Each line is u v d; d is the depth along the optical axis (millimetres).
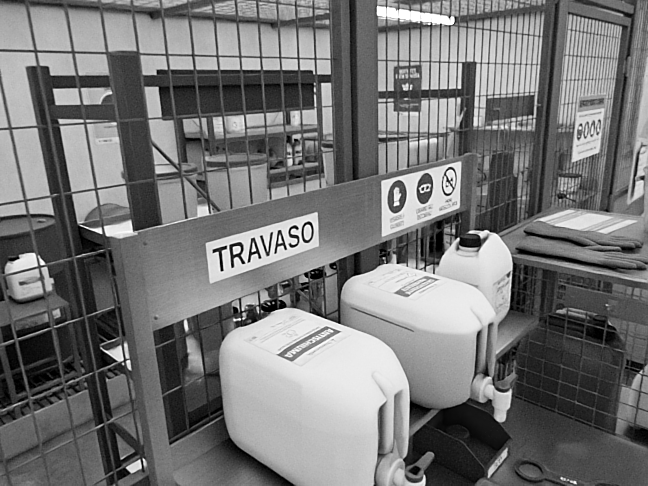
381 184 1132
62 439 2763
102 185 3735
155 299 764
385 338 1003
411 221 1248
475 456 1302
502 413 950
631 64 2739
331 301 1628
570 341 1515
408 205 1226
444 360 926
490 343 978
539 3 4034
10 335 2913
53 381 2739
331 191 1014
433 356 931
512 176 1912
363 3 1107
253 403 807
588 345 1487
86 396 2868
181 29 3979
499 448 1323
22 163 3326
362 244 1119
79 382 2839
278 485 821
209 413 1021
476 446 1338
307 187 1716
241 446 875
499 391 936
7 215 3314
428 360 938
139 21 3728
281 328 856
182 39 4000
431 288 1005
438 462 1284
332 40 1116
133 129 865
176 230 770
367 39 1137
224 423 925
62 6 3340
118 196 3838
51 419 2745
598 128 2576
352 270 1267
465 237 1241
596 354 1470
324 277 1210
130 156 879
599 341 1484
